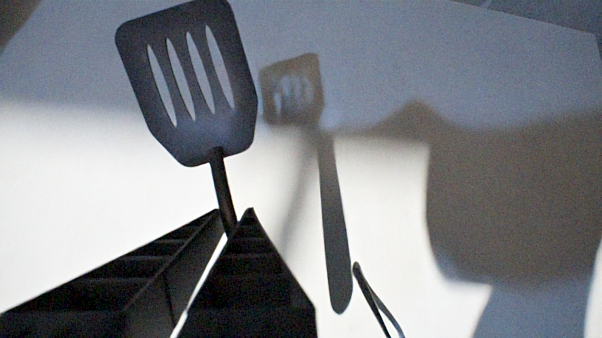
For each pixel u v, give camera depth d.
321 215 0.271
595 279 0.253
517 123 0.319
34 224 0.262
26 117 0.308
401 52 0.358
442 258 0.258
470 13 0.391
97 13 0.375
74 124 0.306
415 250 0.260
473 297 0.245
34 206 0.268
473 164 0.297
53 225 0.262
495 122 0.319
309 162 0.294
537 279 0.252
